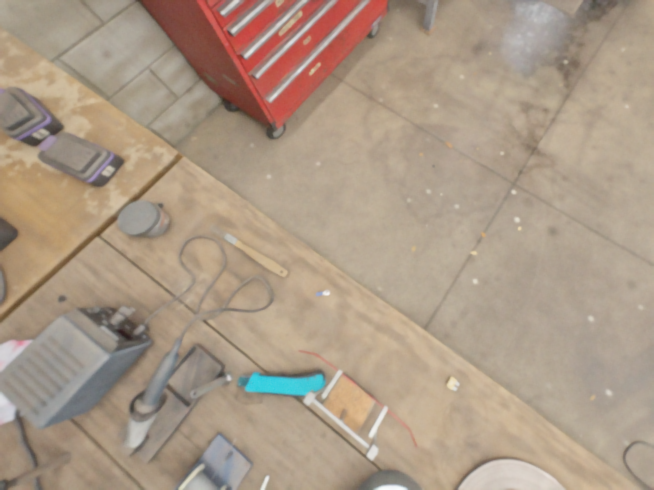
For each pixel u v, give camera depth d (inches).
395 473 20.18
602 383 53.45
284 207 62.46
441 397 21.89
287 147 66.73
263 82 50.36
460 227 61.72
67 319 20.09
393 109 70.17
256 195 63.18
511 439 21.20
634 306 57.51
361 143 67.31
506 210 62.99
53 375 19.00
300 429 21.17
